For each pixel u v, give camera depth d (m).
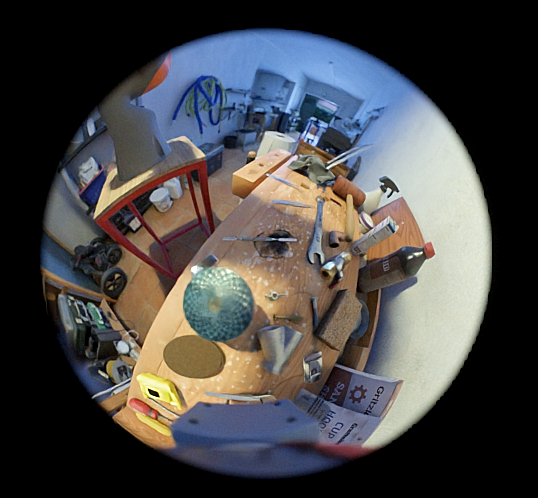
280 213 0.291
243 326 0.108
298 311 0.210
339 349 0.165
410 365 0.076
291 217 0.294
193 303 0.114
